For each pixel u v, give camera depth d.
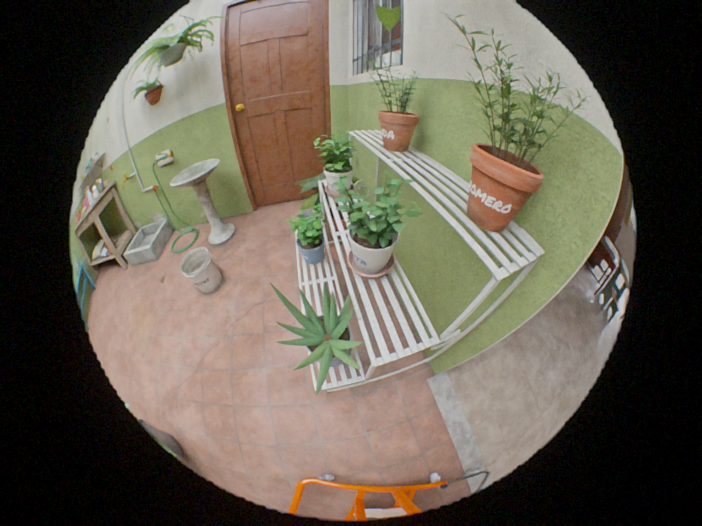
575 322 0.697
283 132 1.415
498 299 0.365
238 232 1.511
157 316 0.822
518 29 0.107
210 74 0.850
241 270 1.203
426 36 0.371
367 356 0.821
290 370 0.752
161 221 1.394
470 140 0.399
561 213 0.208
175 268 1.165
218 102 1.030
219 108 1.064
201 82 0.859
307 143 1.547
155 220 1.387
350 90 1.232
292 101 1.267
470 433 0.450
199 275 0.920
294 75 1.133
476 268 0.467
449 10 0.228
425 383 0.697
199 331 0.829
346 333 0.535
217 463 0.253
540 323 0.806
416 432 0.518
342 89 1.263
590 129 0.093
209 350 0.758
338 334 0.498
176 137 1.043
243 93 1.094
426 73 0.457
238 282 1.126
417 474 0.335
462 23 0.229
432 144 0.555
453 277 0.576
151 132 0.884
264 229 1.539
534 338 0.743
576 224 0.176
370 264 0.485
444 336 0.366
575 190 0.168
